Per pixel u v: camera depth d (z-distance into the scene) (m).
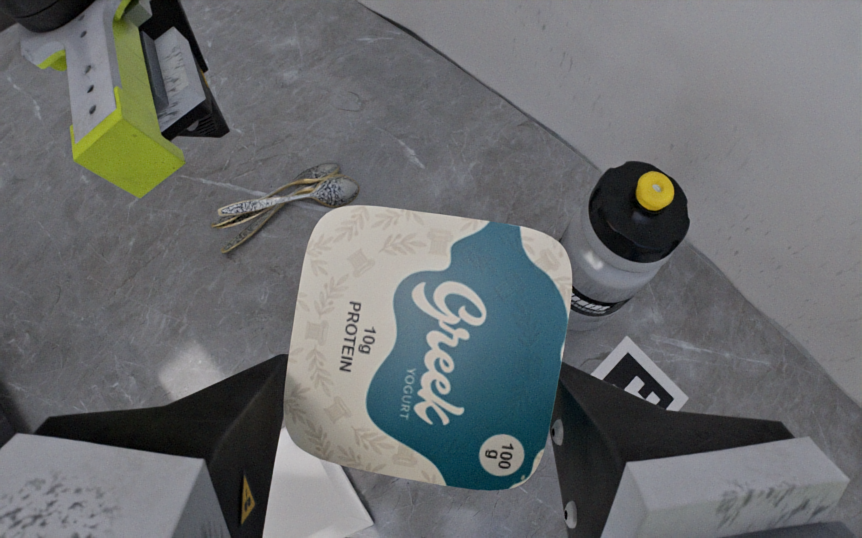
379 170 0.536
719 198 0.439
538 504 0.417
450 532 0.407
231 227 0.508
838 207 0.340
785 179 0.369
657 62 0.391
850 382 0.441
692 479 0.072
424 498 0.418
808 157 0.338
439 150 0.547
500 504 0.417
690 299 0.491
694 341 0.474
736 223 0.446
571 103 0.509
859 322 0.394
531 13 0.453
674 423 0.092
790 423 0.441
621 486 0.078
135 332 0.463
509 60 0.525
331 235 0.129
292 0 0.636
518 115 0.567
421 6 0.563
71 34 0.154
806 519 0.071
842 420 0.442
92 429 0.081
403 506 0.415
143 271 0.487
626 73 0.426
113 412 0.089
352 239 0.129
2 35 0.620
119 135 0.137
